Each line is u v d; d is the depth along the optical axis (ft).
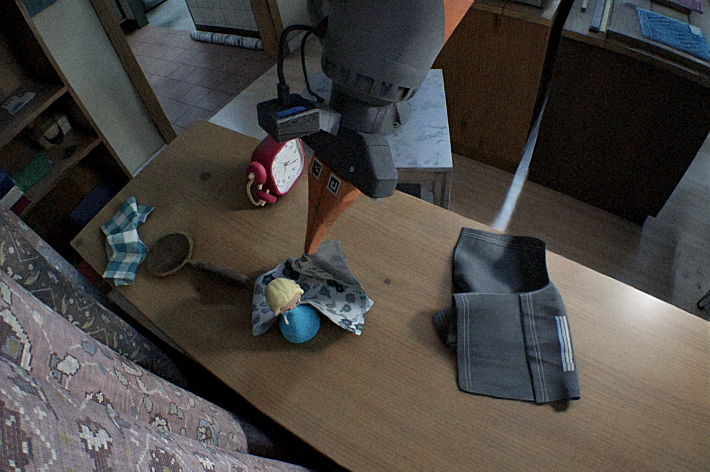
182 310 2.000
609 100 4.187
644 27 3.731
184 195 2.513
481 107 5.488
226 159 2.662
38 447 0.302
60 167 4.379
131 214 2.412
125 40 5.640
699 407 1.306
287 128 1.071
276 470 1.124
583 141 4.841
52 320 0.746
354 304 1.891
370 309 1.878
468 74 5.192
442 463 1.422
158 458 0.526
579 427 1.402
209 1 9.505
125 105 6.218
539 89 4.920
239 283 1.978
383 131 3.429
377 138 1.224
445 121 3.493
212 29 10.366
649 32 3.656
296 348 1.806
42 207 5.360
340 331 1.831
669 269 4.673
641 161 4.464
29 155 4.734
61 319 0.824
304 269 1.697
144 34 11.915
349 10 0.985
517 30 4.287
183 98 8.753
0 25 3.750
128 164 6.743
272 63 9.065
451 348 1.708
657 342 1.535
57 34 4.669
